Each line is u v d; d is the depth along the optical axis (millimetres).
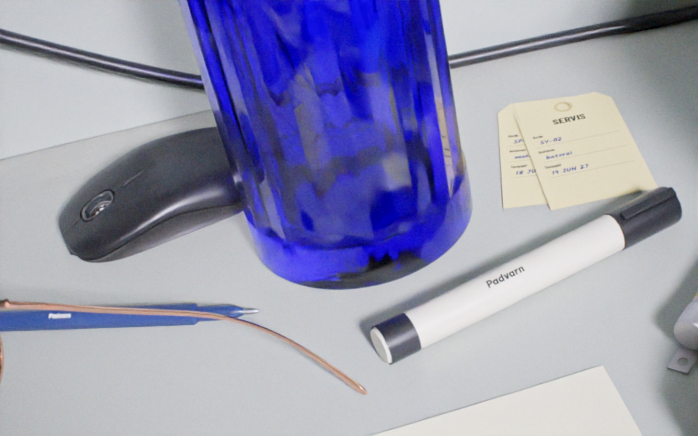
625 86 582
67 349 504
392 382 455
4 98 617
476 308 463
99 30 602
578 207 516
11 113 622
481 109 589
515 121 574
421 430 432
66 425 468
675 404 419
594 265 485
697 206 501
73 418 471
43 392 486
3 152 634
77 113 627
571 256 474
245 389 466
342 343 477
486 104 591
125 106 627
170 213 538
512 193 531
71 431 465
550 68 607
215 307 497
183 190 541
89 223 549
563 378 438
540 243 502
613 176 525
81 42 605
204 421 457
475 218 523
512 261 474
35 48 578
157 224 539
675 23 618
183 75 601
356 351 472
